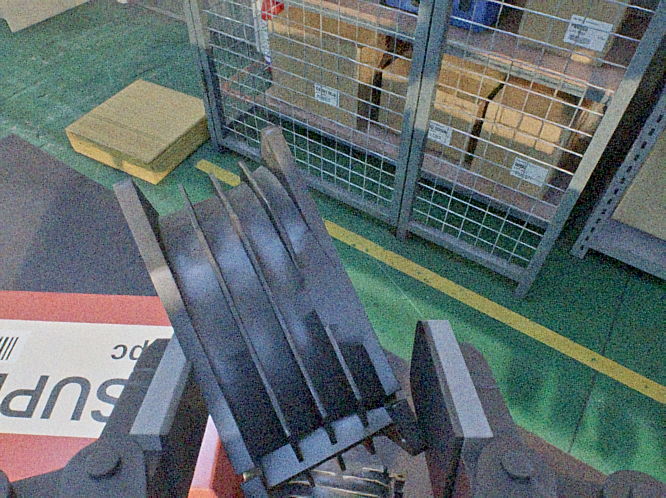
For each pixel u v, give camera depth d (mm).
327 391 107
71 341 288
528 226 1581
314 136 1878
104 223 520
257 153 1679
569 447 1120
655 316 1360
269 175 121
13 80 2122
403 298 1389
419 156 1269
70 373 274
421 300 1385
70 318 298
